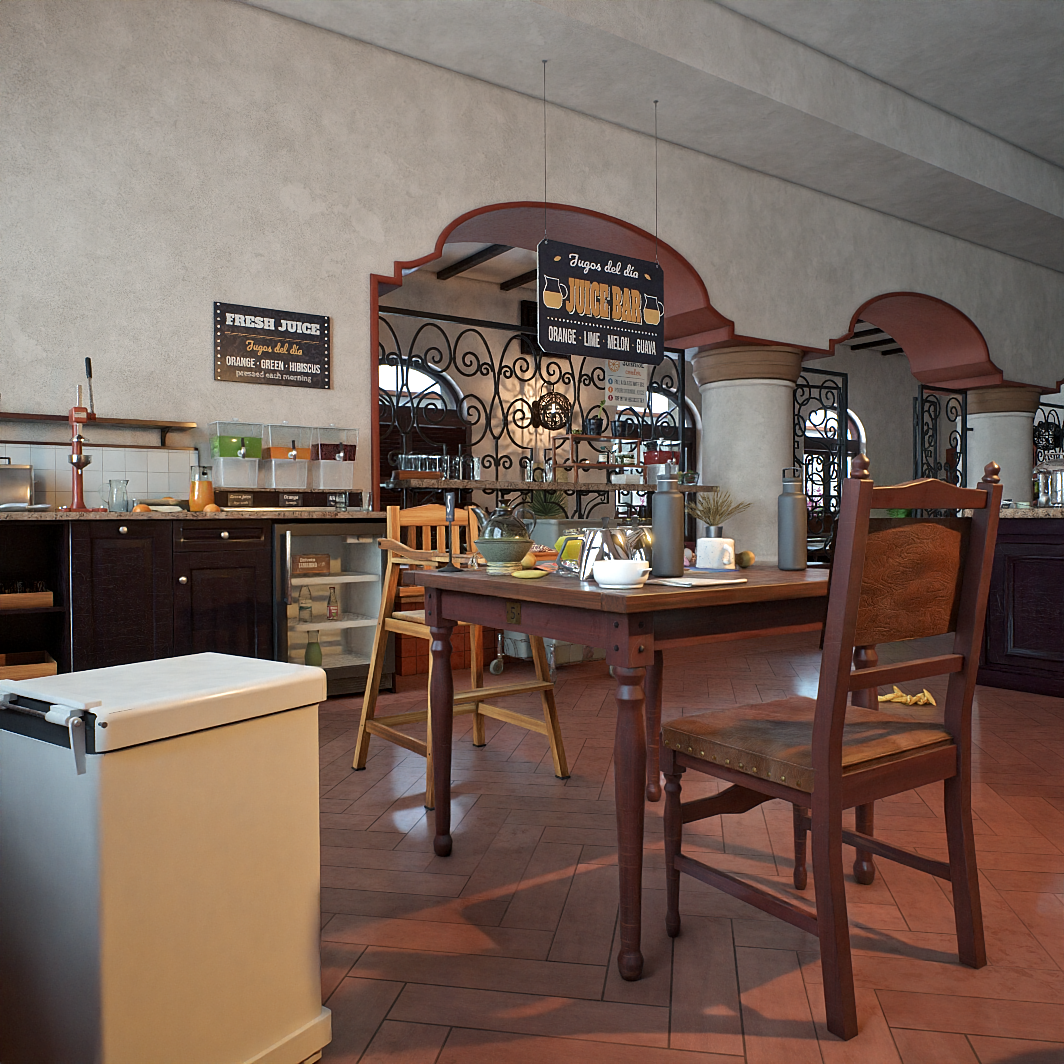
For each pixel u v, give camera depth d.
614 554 1.880
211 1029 1.244
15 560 3.928
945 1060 1.407
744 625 1.822
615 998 1.599
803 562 2.212
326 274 4.774
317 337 4.734
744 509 6.957
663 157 6.193
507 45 4.931
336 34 4.791
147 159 4.245
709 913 1.940
